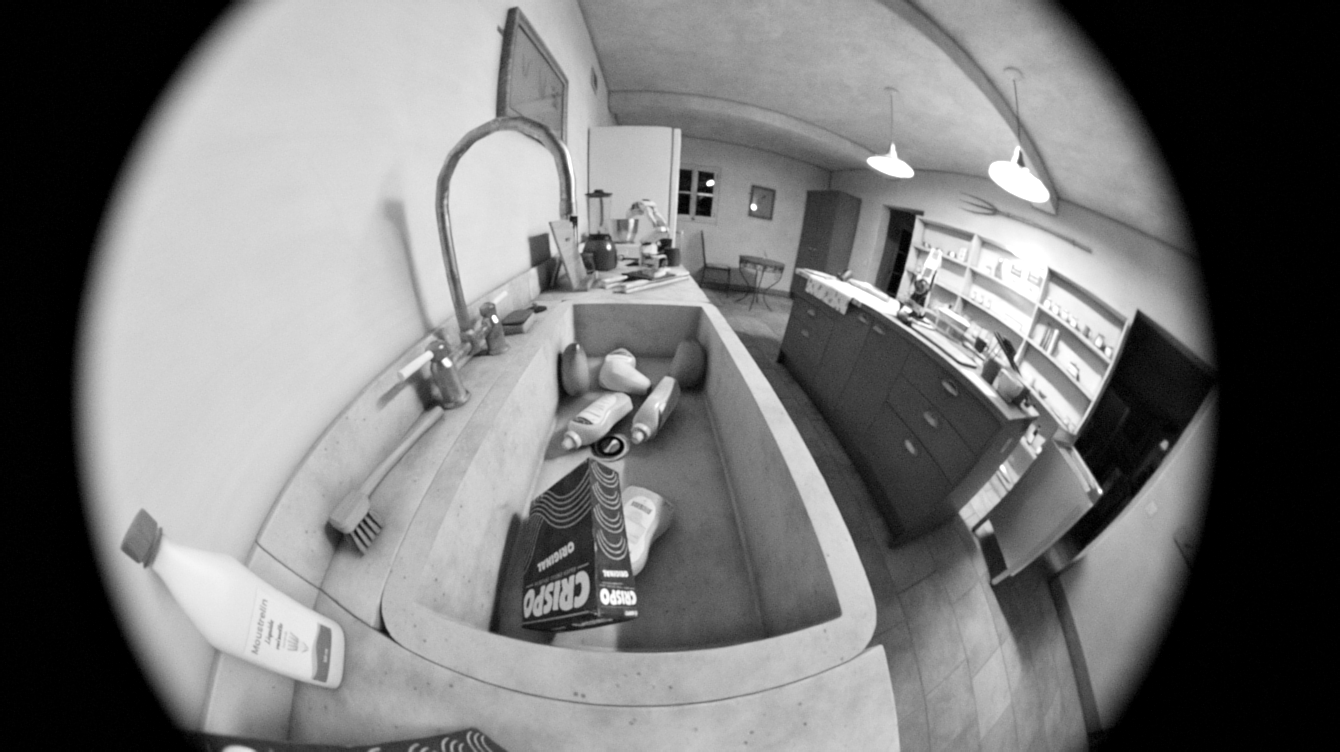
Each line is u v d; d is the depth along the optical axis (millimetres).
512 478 413
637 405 710
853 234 3000
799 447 337
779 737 83
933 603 616
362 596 133
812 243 3597
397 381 305
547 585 274
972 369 667
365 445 239
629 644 284
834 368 1583
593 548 268
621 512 345
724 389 585
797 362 2065
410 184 253
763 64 884
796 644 149
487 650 139
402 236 279
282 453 115
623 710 115
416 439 294
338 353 204
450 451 308
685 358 726
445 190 264
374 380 266
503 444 389
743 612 317
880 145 1431
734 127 2361
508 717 95
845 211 2804
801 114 1527
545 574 291
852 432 1392
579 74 809
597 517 303
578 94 901
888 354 1094
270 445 98
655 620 314
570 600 235
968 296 1373
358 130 103
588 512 305
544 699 116
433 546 205
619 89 1566
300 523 115
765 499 363
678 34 698
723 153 3143
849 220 2877
